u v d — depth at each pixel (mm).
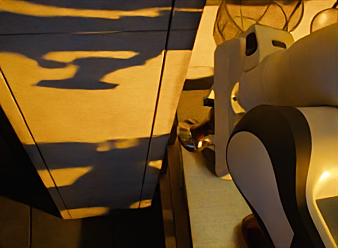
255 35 573
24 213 1697
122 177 1283
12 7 563
